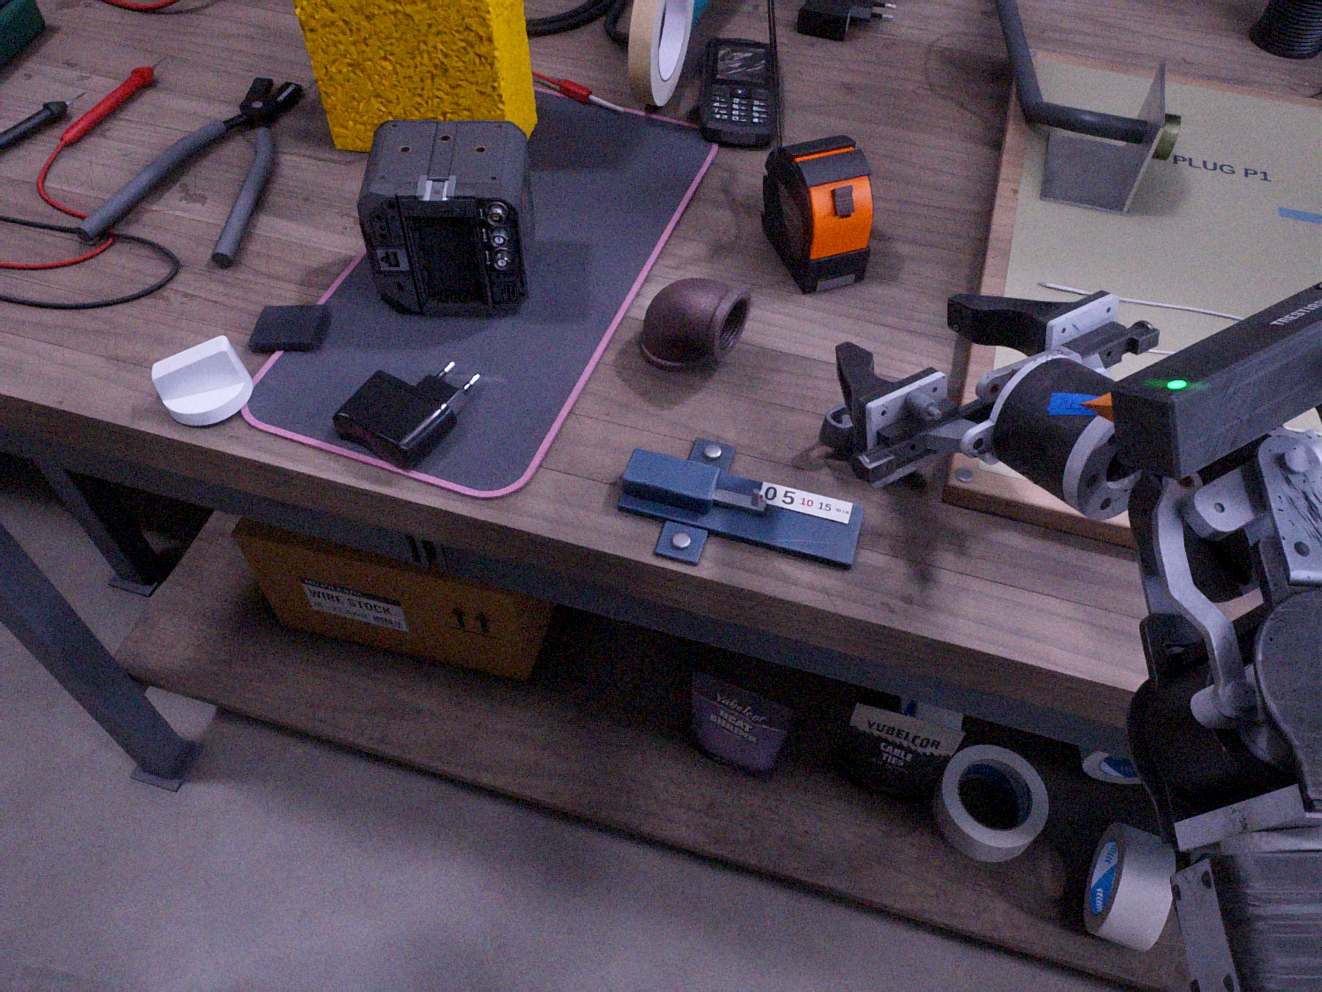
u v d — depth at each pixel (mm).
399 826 1365
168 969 1254
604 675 1263
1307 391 352
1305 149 772
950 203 751
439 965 1264
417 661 1268
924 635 534
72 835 1348
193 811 1370
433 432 583
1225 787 369
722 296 599
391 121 633
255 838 1351
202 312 664
